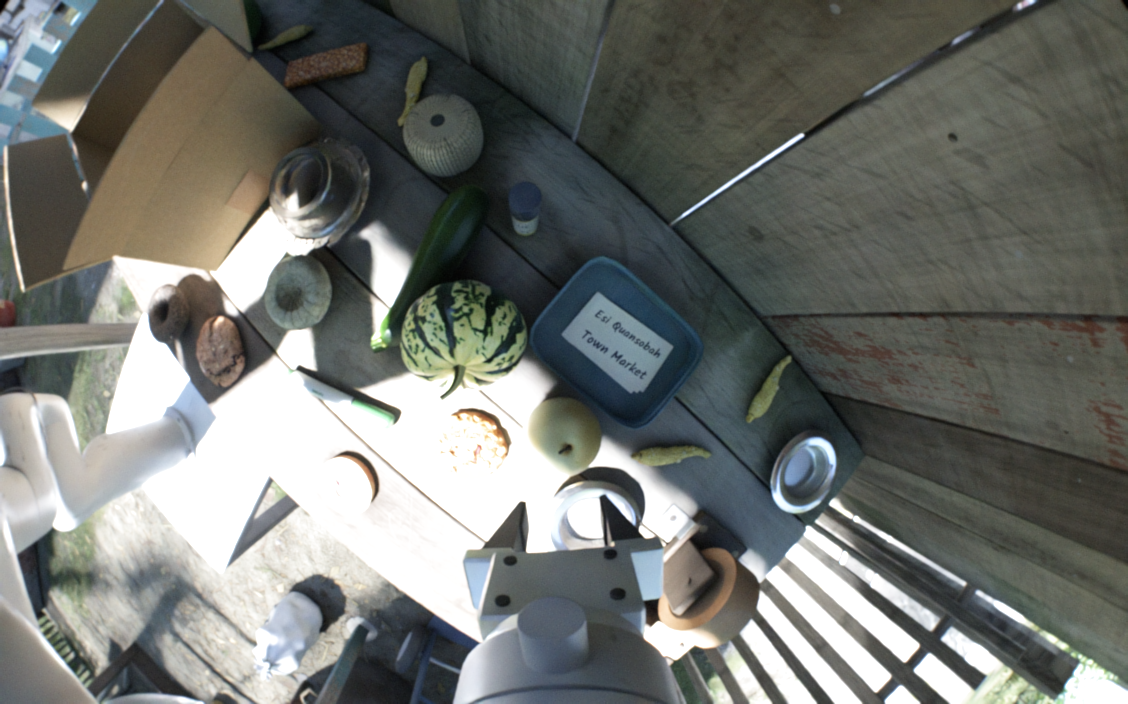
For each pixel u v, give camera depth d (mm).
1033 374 154
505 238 443
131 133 151
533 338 452
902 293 238
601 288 453
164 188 247
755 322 474
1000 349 175
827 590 1498
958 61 83
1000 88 74
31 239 137
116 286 1105
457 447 438
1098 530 115
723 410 480
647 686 94
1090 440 115
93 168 235
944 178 140
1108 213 52
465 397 454
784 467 469
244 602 1281
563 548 454
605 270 452
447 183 431
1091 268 77
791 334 452
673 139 316
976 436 253
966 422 258
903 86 120
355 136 415
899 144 150
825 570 1483
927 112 119
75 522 230
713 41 189
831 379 452
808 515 507
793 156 228
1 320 809
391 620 1337
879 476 541
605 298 451
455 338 345
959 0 59
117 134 288
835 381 446
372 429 448
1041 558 217
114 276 1099
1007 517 260
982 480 279
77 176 204
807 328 408
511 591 150
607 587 149
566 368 458
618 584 150
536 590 150
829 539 980
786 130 213
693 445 481
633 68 265
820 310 357
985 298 165
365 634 1295
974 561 395
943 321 216
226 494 518
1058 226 87
